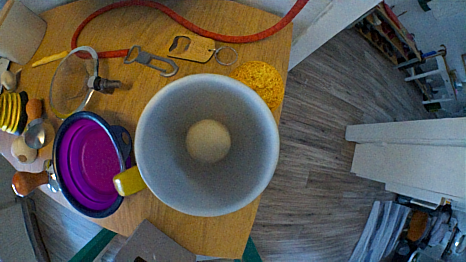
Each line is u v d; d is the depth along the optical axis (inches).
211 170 6.67
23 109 4.76
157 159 4.20
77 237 31.26
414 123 20.90
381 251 54.13
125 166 5.28
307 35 9.42
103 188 6.59
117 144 5.18
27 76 5.03
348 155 45.78
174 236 7.34
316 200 43.84
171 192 3.70
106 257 33.15
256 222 40.83
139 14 6.83
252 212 7.98
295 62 13.73
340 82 45.25
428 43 29.22
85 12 5.98
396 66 50.17
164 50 7.19
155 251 5.56
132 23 6.79
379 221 50.81
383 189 50.66
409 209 59.44
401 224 57.30
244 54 7.85
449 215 33.35
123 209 6.89
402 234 60.15
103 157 6.62
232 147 7.24
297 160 42.46
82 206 4.97
